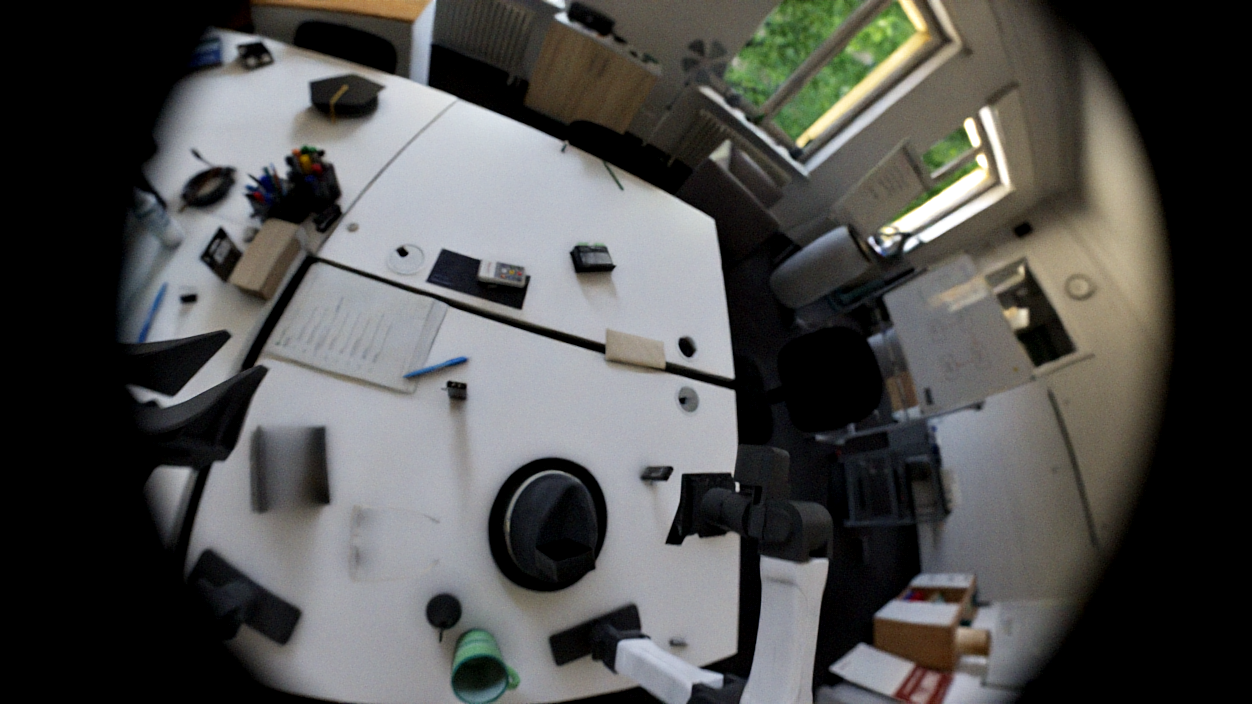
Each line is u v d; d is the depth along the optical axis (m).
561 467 0.592
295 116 0.496
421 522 0.411
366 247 0.531
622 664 0.332
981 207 2.679
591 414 0.681
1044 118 1.522
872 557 2.125
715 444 0.832
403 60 0.969
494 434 0.551
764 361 2.341
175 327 0.239
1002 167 2.195
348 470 0.378
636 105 2.112
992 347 1.350
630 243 0.986
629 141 1.121
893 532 2.498
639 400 0.765
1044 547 1.479
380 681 0.243
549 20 1.798
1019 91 1.408
